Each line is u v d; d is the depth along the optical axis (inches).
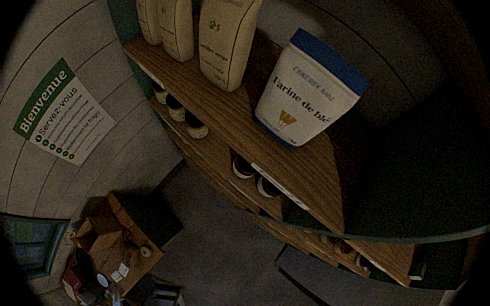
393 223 5.13
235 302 48.01
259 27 13.79
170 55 10.85
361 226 7.53
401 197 5.65
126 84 17.33
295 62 5.13
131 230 26.24
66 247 13.01
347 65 4.67
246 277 54.95
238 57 7.62
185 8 6.48
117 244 23.46
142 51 10.82
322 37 10.55
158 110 21.42
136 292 37.38
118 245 23.45
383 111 11.05
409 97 7.67
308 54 4.98
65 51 4.87
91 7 4.11
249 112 10.39
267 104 7.79
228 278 53.31
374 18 5.63
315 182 9.56
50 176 8.83
